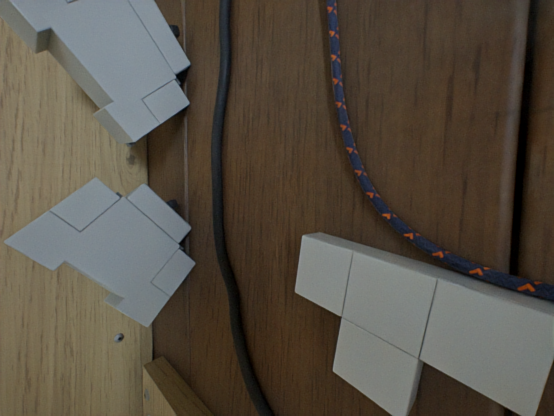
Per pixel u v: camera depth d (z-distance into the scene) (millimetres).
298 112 104
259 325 127
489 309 53
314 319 102
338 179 92
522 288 56
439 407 72
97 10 128
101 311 211
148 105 152
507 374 52
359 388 76
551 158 55
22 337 178
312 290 87
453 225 67
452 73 66
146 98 150
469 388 66
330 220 95
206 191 160
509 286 57
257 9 119
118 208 143
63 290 192
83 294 201
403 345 66
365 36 82
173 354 210
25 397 181
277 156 113
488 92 61
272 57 113
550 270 55
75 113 192
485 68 61
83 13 124
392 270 67
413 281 64
